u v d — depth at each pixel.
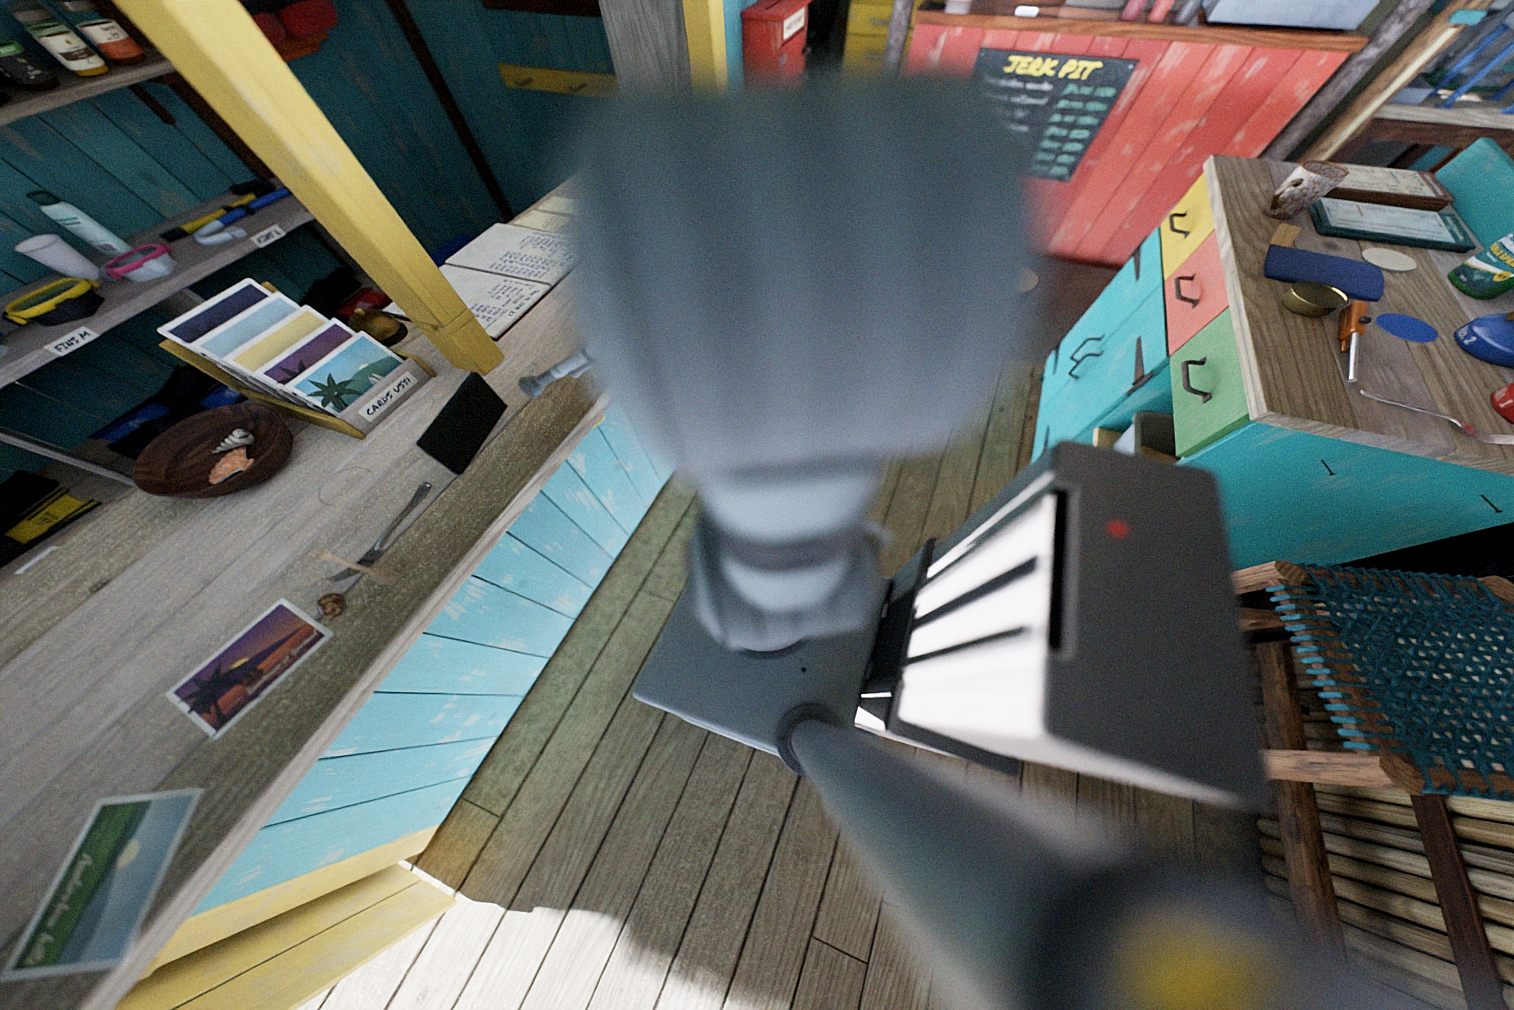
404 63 1.686
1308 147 1.843
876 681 0.536
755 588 0.219
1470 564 0.900
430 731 0.975
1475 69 1.771
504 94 1.758
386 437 0.702
